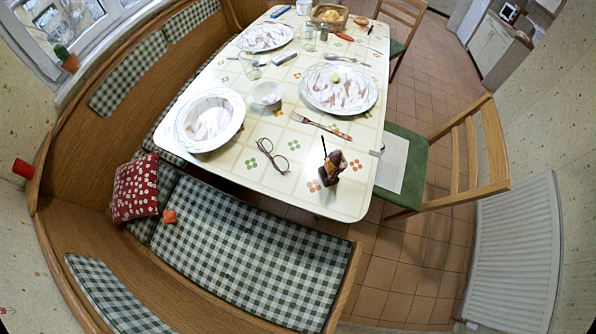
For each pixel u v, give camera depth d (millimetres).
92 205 618
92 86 502
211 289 554
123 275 387
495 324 369
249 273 594
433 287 853
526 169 633
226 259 616
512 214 610
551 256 259
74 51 380
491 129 419
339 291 561
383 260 974
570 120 301
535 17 743
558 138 393
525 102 677
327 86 569
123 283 351
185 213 687
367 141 486
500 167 347
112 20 495
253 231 663
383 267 955
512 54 1116
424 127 1393
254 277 587
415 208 685
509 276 459
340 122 515
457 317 704
